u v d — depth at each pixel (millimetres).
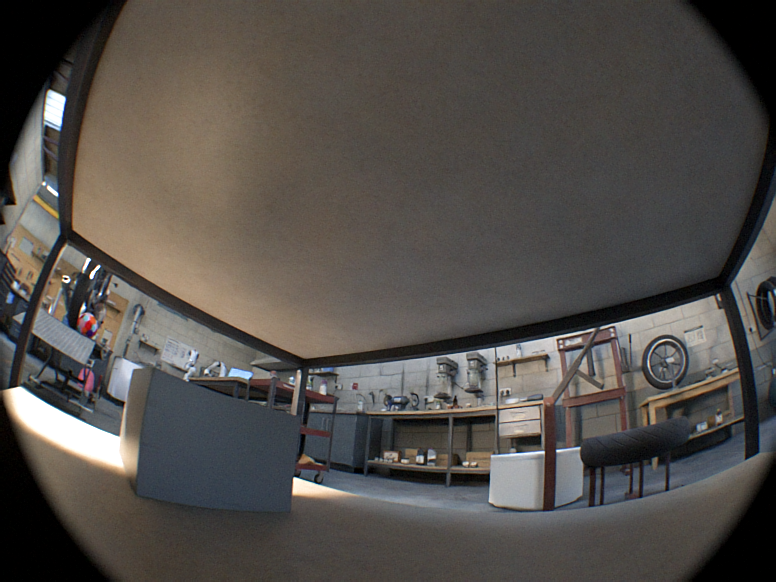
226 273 744
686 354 2052
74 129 247
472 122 355
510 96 311
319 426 4215
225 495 427
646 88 237
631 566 167
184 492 358
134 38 180
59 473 149
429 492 2389
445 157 412
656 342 2340
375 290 769
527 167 407
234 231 585
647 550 187
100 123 286
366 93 328
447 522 584
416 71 297
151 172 419
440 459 3272
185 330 5856
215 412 477
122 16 134
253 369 7168
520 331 897
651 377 2233
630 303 720
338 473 3385
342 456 3729
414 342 1079
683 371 2011
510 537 425
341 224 558
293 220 552
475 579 255
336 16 232
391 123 368
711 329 2138
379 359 1156
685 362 2031
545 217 494
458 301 790
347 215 536
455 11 222
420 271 680
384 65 292
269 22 228
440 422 3827
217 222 559
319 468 2284
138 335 4787
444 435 3702
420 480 3398
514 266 634
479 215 511
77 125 250
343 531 462
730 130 210
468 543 415
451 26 240
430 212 516
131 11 136
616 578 156
